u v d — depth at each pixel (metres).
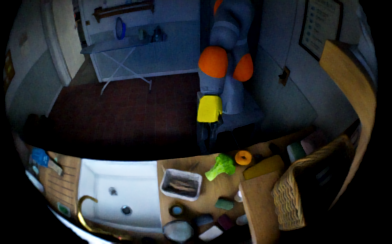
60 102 2.573
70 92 2.822
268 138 1.826
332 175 0.209
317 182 0.246
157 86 2.939
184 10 2.527
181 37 2.803
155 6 2.417
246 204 0.264
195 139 2.078
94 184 0.919
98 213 0.727
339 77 0.082
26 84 1.611
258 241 0.170
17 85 1.305
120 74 3.056
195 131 2.179
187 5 2.482
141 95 2.758
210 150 1.338
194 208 0.677
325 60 0.097
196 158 0.933
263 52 1.829
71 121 2.225
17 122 1.149
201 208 0.676
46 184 0.569
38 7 1.692
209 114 0.651
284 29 1.350
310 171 0.283
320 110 0.964
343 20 0.591
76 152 1.780
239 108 1.262
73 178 0.722
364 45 0.057
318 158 0.256
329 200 0.150
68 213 0.458
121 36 2.473
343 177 0.184
